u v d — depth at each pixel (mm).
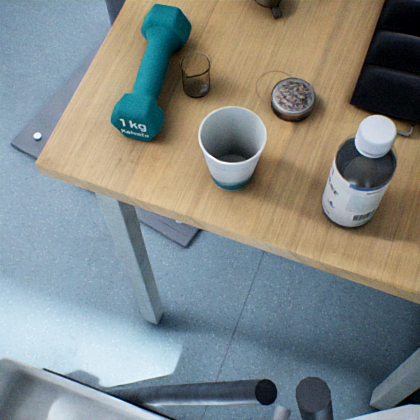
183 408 1377
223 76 831
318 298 1474
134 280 1199
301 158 778
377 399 1291
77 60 1772
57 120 1676
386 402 1283
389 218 742
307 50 846
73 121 806
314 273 1500
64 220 1569
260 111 808
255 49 848
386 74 797
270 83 825
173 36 809
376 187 644
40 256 1530
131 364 1418
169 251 1529
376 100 791
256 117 704
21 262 1524
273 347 1428
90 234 1552
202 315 1462
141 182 768
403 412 308
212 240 1540
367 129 603
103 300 1481
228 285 1491
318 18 868
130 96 754
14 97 1723
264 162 776
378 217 743
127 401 1076
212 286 1490
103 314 1467
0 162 1640
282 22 866
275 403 1378
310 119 801
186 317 1460
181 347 1432
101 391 1129
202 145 708
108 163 779
